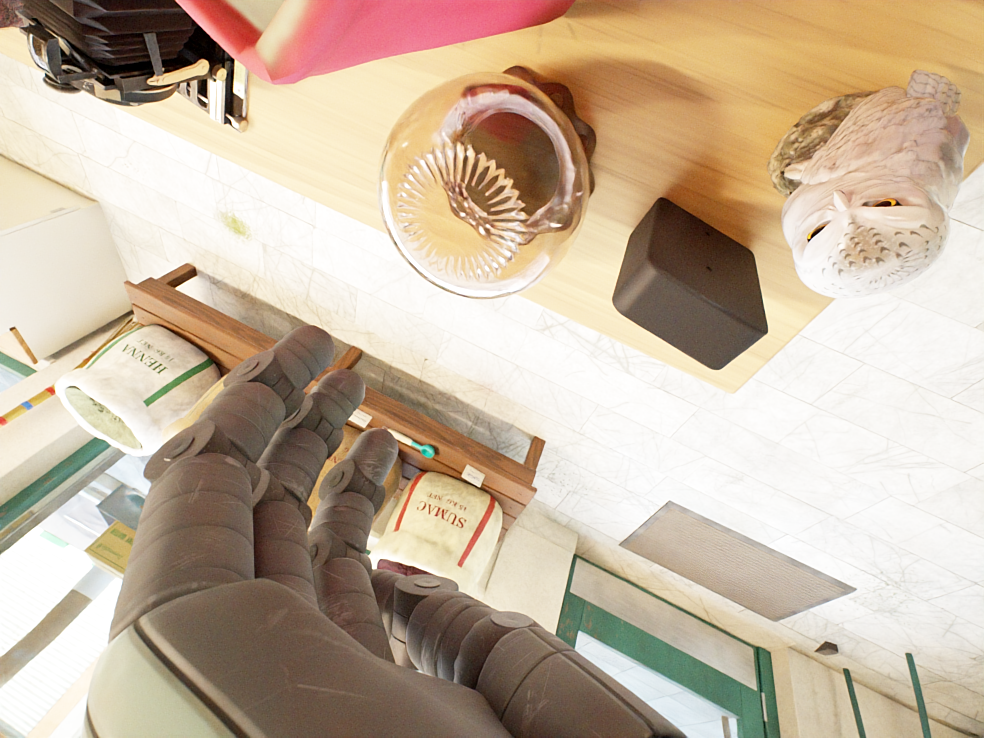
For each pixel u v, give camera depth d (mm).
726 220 345
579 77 325
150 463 112
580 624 1968
